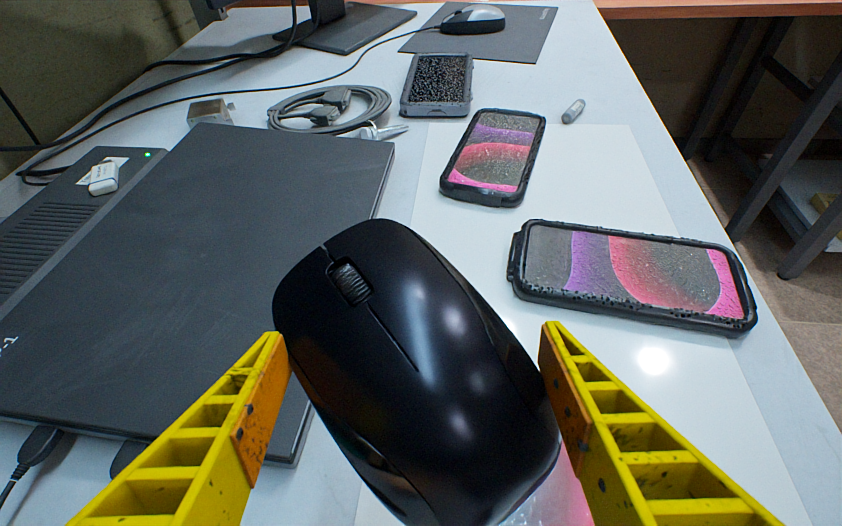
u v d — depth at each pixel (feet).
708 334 1.025
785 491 0.786
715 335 1.022
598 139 1.656
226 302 1.052
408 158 1.638
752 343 1.005
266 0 3.509
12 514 0.830
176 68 2.410
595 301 1.049
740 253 4.339
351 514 0.799
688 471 0.257
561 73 2.097
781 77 4.204
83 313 1.017
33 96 2.113
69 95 2.301
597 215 1.346
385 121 1.851
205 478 0.258
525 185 1.392
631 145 1.614
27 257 1.169
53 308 1.024
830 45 4.569
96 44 2.450
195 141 1.547
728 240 1.244
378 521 0.787
